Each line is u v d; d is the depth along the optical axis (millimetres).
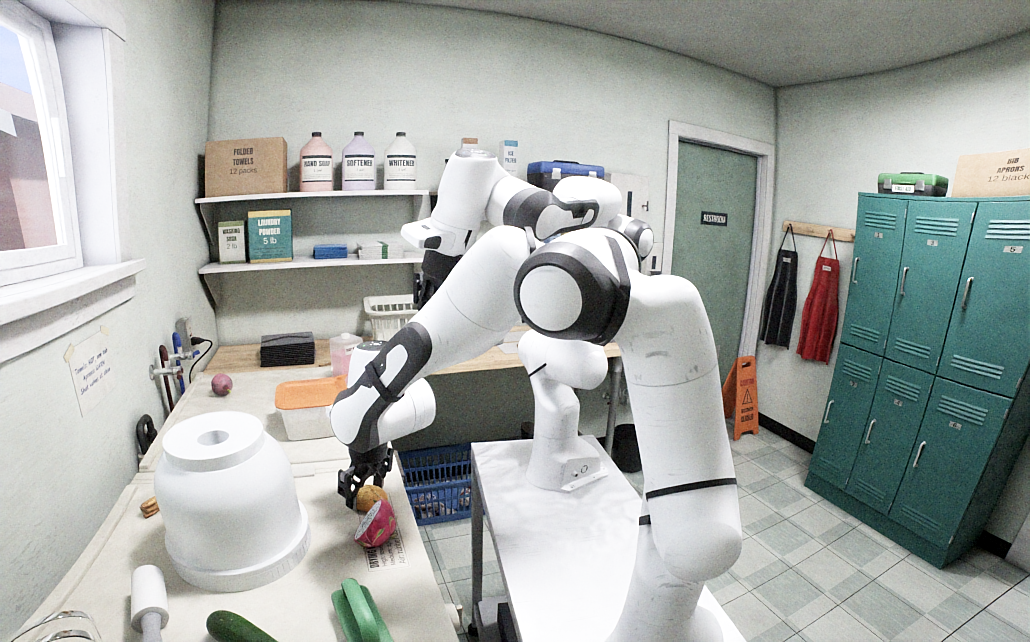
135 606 515
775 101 2926
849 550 1900
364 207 2225
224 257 1914
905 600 1557
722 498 482
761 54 2294
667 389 493
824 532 2071
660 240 2848
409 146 2041
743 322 3389
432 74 2160
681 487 494
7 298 567
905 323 1873
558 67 2358
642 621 591
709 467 495
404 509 911
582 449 1197
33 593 587
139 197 1135
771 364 3282
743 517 2300
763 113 2910
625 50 2455
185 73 1442
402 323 2435
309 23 1889
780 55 2238
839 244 2625
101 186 935
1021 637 1405
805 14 1663
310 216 2147
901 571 1712
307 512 871
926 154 1975
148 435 1095
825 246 2737
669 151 2701
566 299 462
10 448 573
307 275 2211
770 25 1862
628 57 2472
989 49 1701
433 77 2165
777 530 2151
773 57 2297
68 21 810
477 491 1421
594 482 1206
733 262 3217
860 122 2318
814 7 1584
